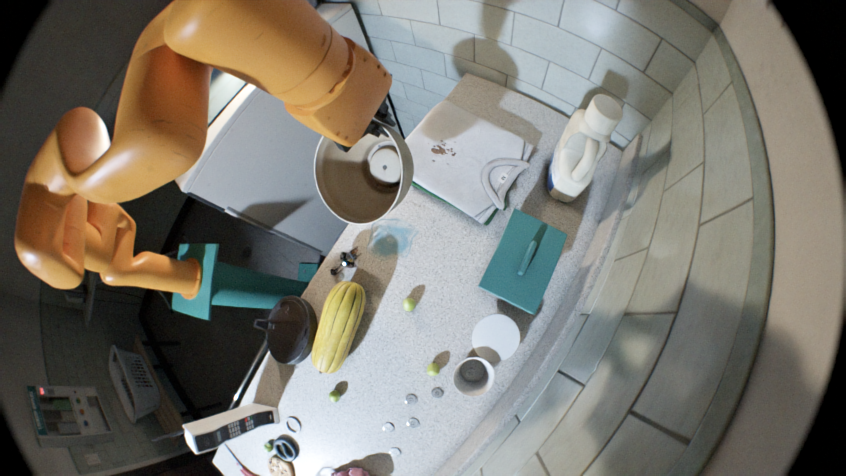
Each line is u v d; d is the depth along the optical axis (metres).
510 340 0.449
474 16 0.472
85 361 0.825
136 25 0.632
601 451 0.152
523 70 0.551
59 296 0.811
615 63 0.356
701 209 0.173
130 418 0.870
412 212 0.585
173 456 0.963
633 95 0.387
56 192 0.089
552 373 0.359
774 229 0.060
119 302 1.459
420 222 0.577
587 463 0.155
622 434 0.142
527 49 0.482
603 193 0.515
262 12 0.092
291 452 0.510
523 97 0.603
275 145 0.712
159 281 0.492
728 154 0.129
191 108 0.115
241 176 0.666
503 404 0.426
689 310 0.145
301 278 1.575
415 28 0.607
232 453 0.531
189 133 0.118
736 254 0.102
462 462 0.381
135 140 0.089
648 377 0.159
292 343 0.513
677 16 0.158
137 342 1.266
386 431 0.490
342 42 0.167
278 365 0.565
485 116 0.608
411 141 0.584
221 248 1.779
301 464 0.499
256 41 0.105
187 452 1.087
